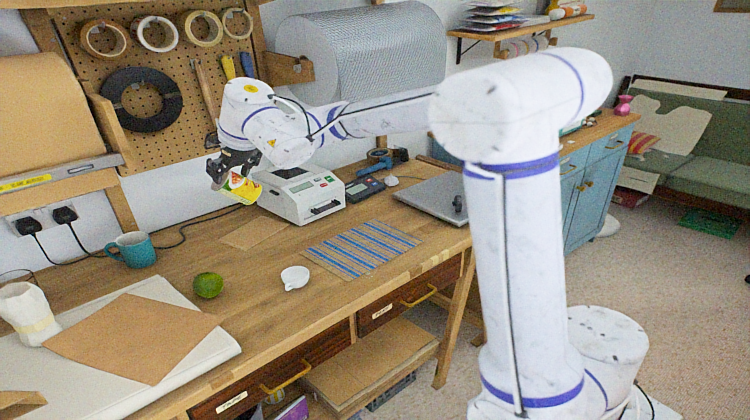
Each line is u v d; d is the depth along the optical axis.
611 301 2.440
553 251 0.663
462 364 2.098
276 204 1.602
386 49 1.447
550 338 0.721
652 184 2.941
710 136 3.069
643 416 1.062
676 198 2.898
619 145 2.328
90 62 1.242
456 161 2.249
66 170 1.067
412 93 0.878
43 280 1.354
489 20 1.949
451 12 2.045
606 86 0.650
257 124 1.027
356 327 1.322
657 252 2.802
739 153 2.992
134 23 1.240
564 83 0.591
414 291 1.410
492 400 0.799
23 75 0.996
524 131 0.561
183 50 1.374
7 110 0.988
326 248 1.454
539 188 0.612
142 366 1.008
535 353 0.730
